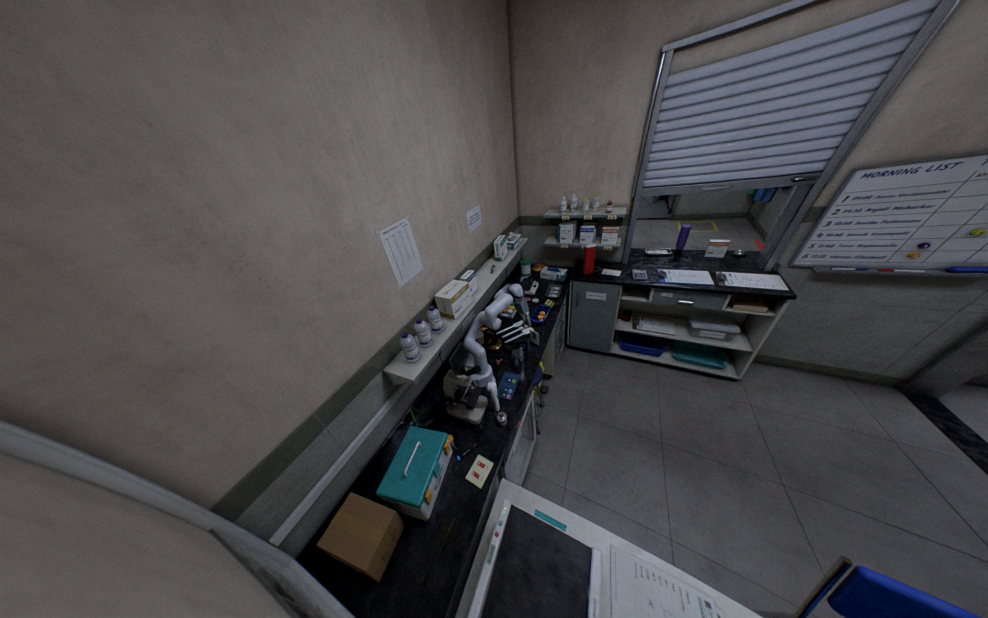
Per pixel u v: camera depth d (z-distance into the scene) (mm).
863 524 1700
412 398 1594
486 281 1932
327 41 939
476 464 1326
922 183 1702
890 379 2279
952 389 2155
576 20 1866
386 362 1359
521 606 898
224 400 817
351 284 1122
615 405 2398
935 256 1836
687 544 1661
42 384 593
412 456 1208
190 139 696
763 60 1646
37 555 334
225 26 736
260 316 858
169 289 694
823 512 1741
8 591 277
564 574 929
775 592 1518
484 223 2112
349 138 1035
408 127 1286
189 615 387
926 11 1458
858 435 2048
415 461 1223
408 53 1238
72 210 587
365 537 1048
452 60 1511
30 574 306
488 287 1857
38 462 569
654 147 2005
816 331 2271
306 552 1115
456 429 1492
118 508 568
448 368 1878
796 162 1794
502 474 1496
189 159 697
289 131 865
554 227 2667
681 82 1795
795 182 1837
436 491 1229
